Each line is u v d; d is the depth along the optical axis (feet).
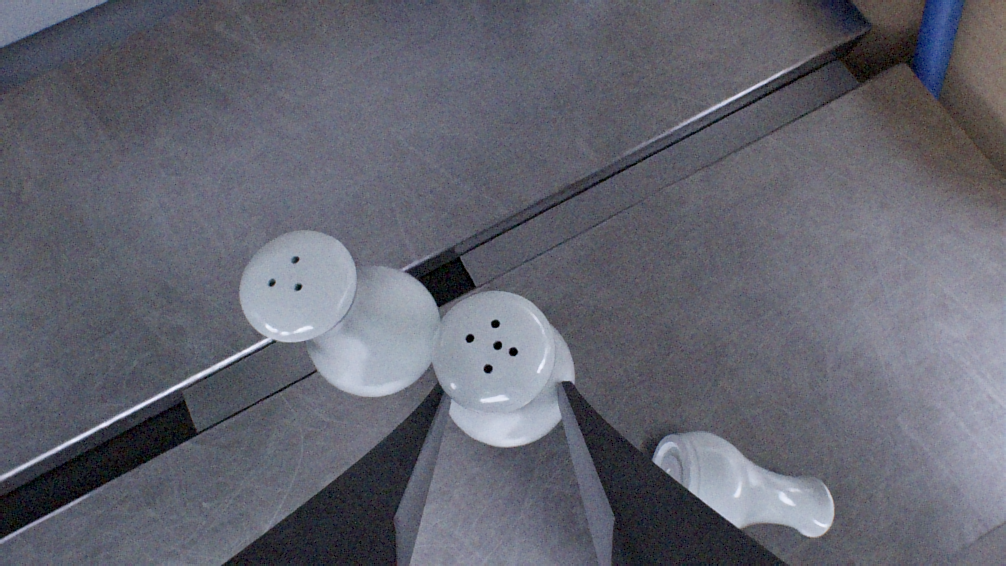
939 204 0.986
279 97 1.084
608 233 0.991
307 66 1.100
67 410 0.938
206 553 0.873
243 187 1.036
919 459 0.878
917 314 0.937
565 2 1.121
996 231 0.970
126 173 1.051
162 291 0.988
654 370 0.926
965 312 0.936
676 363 0.928
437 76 1.085
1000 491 0.862
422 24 1.118
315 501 0.274
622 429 0.903
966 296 0.943
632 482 0.296
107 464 1.015
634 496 0.280
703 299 0.955
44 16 1.579
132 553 0.877
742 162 1.019
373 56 1.102
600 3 1.118
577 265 0.977
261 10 1.138
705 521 0.255
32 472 0.957
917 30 1.158
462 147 1.044
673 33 1.095
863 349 0.925
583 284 0.968
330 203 1.022
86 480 1.008
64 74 1.112
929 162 1.008
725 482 0.716
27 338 0.973
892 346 0.925
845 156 1.016
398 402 0.925
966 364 0.913
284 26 1.126
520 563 0.856
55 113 1.089
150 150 1.062
